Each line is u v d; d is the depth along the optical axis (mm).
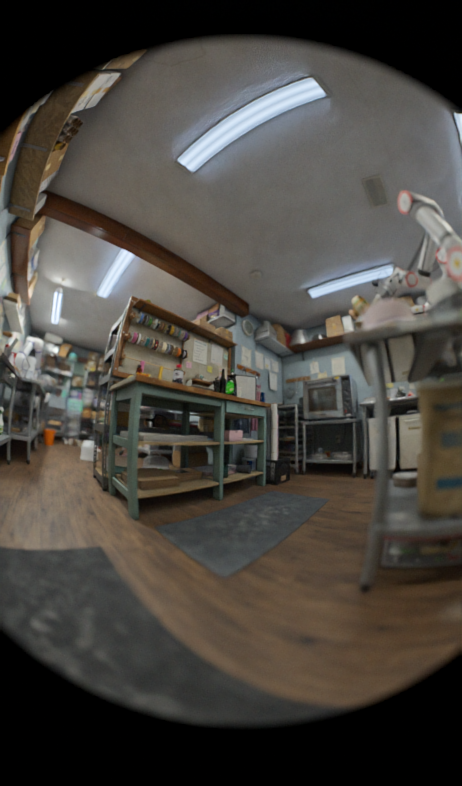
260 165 983
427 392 510
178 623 283
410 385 2316
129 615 259
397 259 1699
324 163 887
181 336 2085
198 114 522
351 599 350
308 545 776
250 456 2363
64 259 1619
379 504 454
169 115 487
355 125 479
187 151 805
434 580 261
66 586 257
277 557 695
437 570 300
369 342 559
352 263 1941
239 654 187
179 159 863
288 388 3594
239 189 1213
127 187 1035
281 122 596
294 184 1130
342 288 2412
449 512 324
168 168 952
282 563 644
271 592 459
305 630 260
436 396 478
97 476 1463
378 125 400
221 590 469
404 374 870
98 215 1207
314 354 3423
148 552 648
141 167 884
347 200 1183
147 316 1729
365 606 296
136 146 681
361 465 2481
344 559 602
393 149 550
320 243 1741
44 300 2250
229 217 1507
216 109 495
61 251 1485
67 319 2957
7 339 1649
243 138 750
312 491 1709
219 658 169
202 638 237
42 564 285
